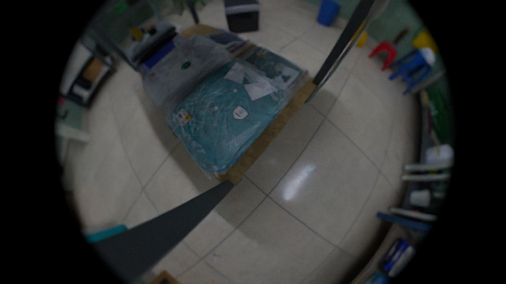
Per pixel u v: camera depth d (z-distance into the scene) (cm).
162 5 104.5
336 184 56.3
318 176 58.0
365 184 55.0
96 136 66.5
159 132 66.1
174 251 45.4
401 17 37.6
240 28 85.1
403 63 68.5
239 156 37.7
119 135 66.2
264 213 53.6
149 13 99.2
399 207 47.0
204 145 27.7
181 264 42.8
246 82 32.6
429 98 53.6
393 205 48.4
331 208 52.7
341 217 50.7
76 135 48.2
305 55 82.0
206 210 16.9
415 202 33.7
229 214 53.5
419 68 51.2
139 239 5.3
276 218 52.7
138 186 56.1
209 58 34.2
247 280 41.2
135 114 70.7
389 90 74.8
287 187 57.0
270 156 61.6
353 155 60.3
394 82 78.3
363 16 17.4
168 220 9.7
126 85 80.8
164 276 34.9
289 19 99.8
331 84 74.1
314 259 44.2
